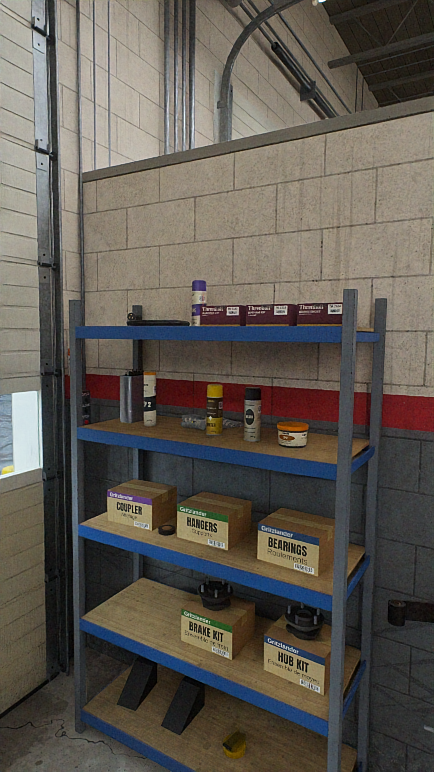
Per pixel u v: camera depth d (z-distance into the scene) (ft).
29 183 7.562
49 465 8.199
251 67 13.792
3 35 7.061
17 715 7.822
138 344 8.072
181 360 7.889
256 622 7.222
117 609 7.525
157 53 10.297
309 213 6.642
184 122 10.902
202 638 6.590
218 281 7.434
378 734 6.710
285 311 5.771
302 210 6.688
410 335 6.110
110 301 8.555
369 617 6.444
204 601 6.704
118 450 8.724
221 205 7.310
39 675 8.305
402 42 17.526
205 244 7.500
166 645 6.670
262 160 6.928
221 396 6.467
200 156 7.391
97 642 9.362
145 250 8.086
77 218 8.692
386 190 6.125
